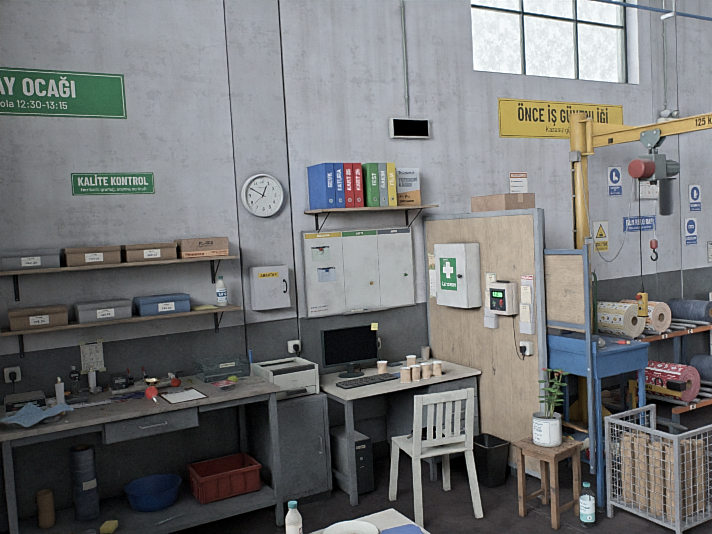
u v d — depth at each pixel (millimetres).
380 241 5082
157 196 4269
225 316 4514
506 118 5680
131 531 3667
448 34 5359
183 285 4368
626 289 6495
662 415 5860
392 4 5092
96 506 3879
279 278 4606
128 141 4172
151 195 4251
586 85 6144
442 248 4843
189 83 4349
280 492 4007
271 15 4614
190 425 3726
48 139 3949
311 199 4750
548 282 4219
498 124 5642
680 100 6816
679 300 6582
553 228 5991
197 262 4409
